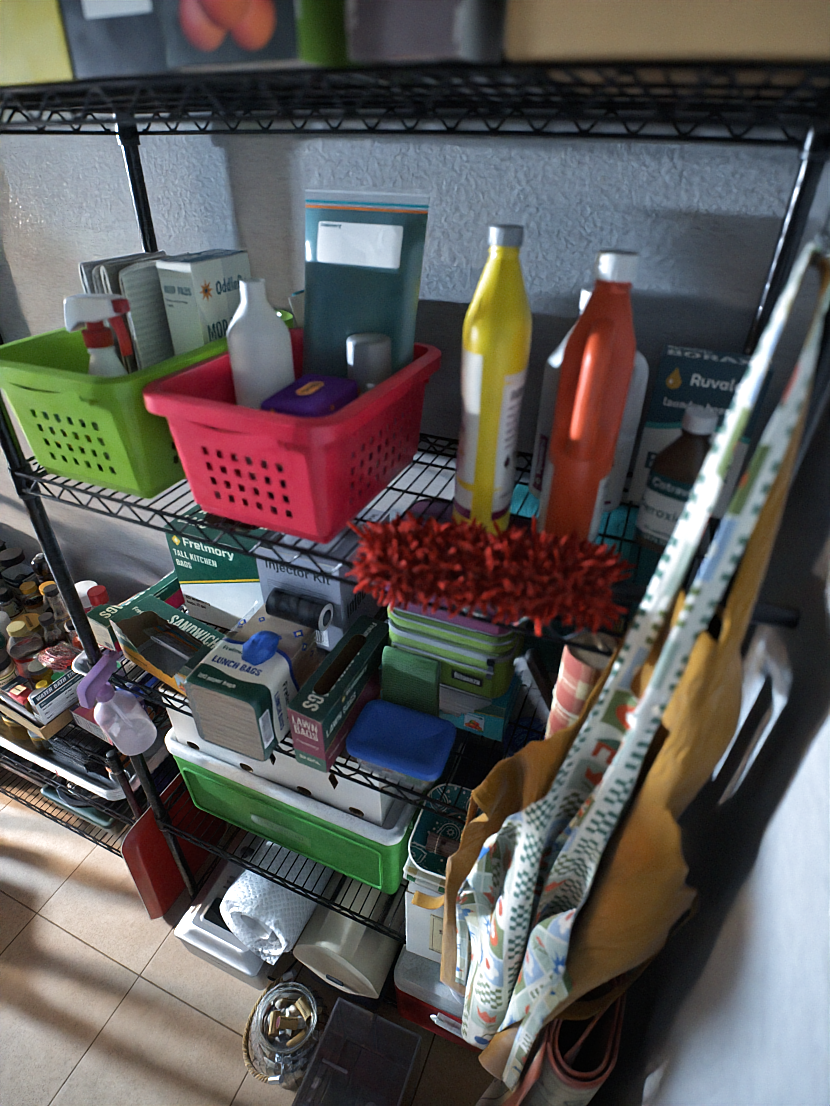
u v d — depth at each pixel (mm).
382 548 604
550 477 639
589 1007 740
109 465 765
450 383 953
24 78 506
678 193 706
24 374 696
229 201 934
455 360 929
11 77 510
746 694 744
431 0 356
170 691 1150
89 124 517
